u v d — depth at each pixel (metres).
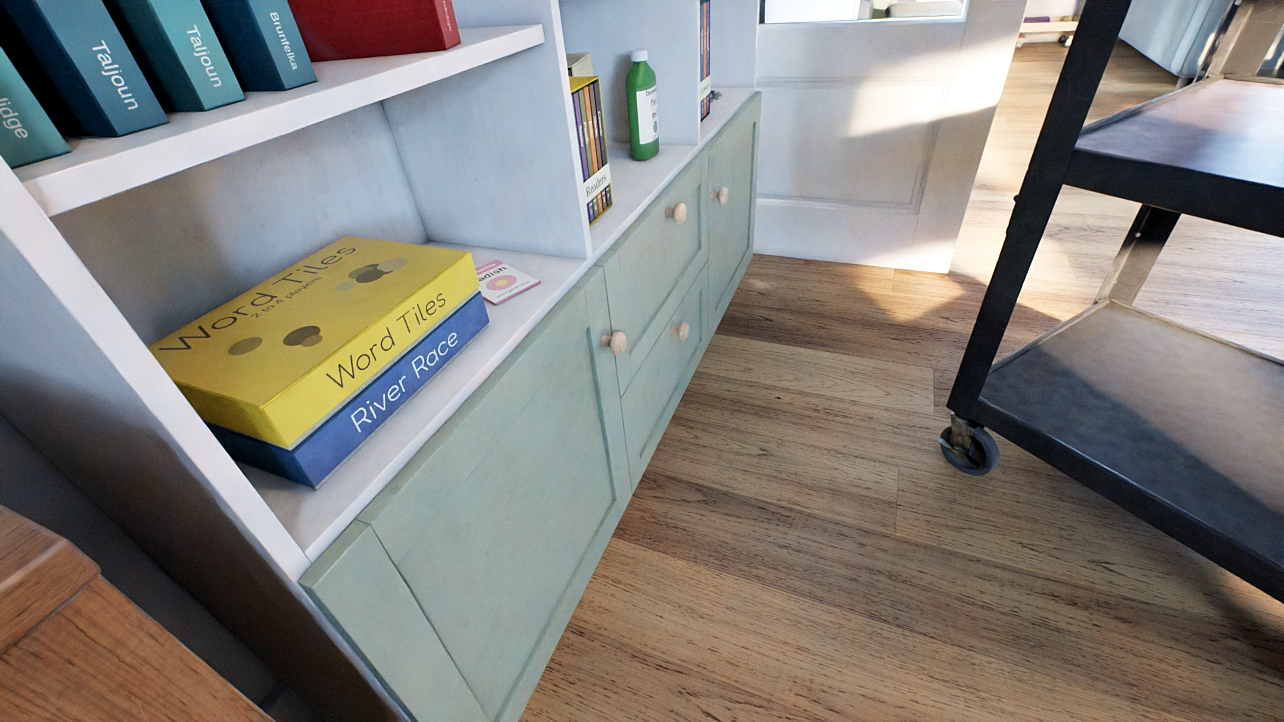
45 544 0.216
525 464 0.707
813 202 1.854
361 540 0.460
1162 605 0.934
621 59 1.129
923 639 0.924
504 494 0.672
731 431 1.343
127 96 0.327
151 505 0.463
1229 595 0.938
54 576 0.216
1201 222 1.958
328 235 0.731
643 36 1.087
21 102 0.285
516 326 0.668
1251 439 0.952
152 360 0.315
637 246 0.905
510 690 0.780
